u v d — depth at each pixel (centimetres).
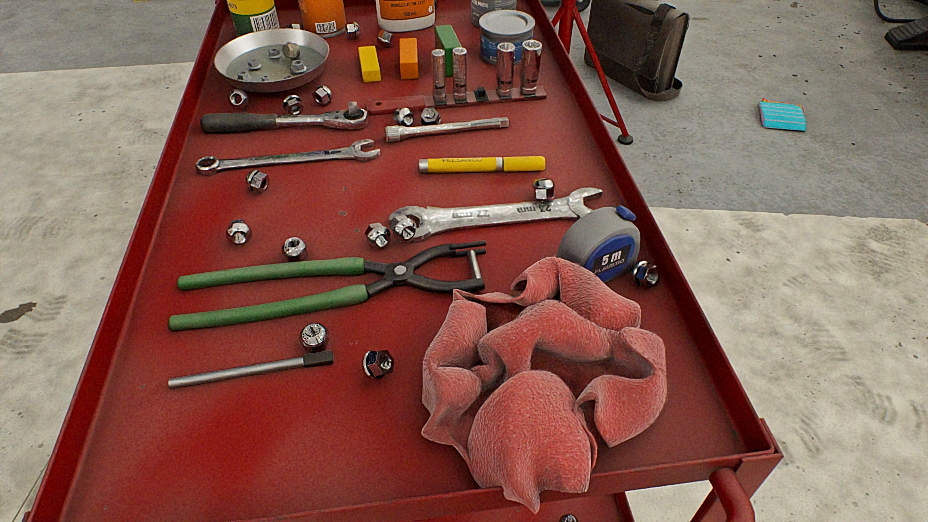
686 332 52.4
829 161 212.5
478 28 93.3
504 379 46.6
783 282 172.6
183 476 43.4
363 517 39.9
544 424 40.5
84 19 292.5
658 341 46.9
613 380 43.5
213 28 89.0
